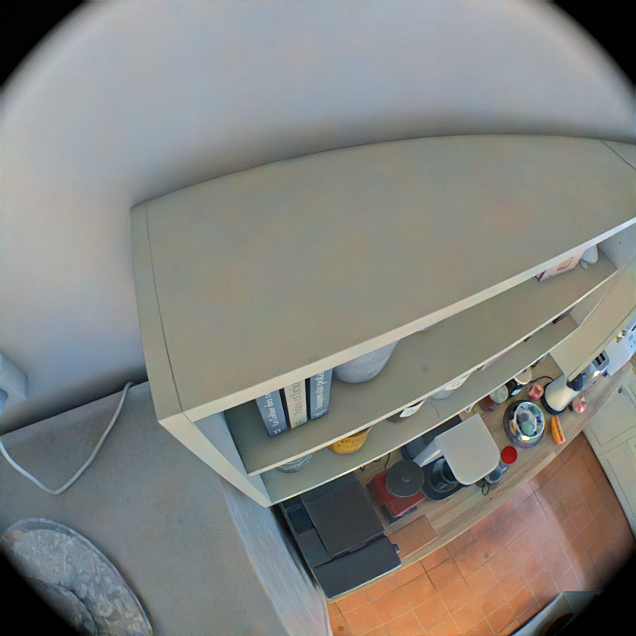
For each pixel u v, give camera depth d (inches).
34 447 16.88
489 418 57.10
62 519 14.44
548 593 58.59
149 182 12.29
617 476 70.57
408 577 68.15
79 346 16.68
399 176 13.68
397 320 9.42
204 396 8.06
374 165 14.15
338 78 12.14
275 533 31.50
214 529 15.56
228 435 15.66
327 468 25.24
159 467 17.35
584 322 33.29
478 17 10.90
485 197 13.19
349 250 10.95
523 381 52.92
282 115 12.66
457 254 11.00
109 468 16.94
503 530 73.21
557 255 11.33
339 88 12.56
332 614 62.72
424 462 47.18
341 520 35.85
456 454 39.73
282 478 24.71
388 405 18.32
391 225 11.73
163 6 7.03
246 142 12.98
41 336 14.66
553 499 76.34
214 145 12.45
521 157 16.18
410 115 14.96
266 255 10.79
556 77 15.24
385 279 10.27
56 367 16.79
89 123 9.06
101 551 13.80
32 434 17.40
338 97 12.91
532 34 12.11
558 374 61.78
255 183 13.20
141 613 11.40
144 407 19.45
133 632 10.94
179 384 8.22
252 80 10.89
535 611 55.94
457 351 20.26
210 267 10.50
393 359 19.95
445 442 40.74
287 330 9.20
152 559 14.09
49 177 9.58
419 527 46.48
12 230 9.97
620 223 13.48
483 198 13.13
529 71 14.44
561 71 14.87
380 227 11.65
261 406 13.84
